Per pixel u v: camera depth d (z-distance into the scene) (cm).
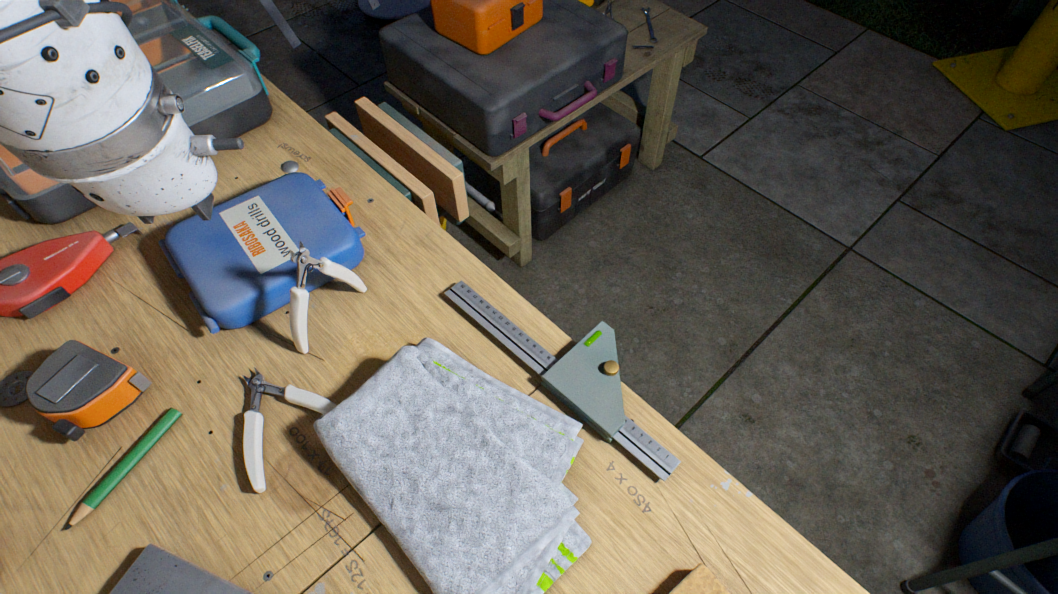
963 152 209.6
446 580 47.2
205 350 61.2
